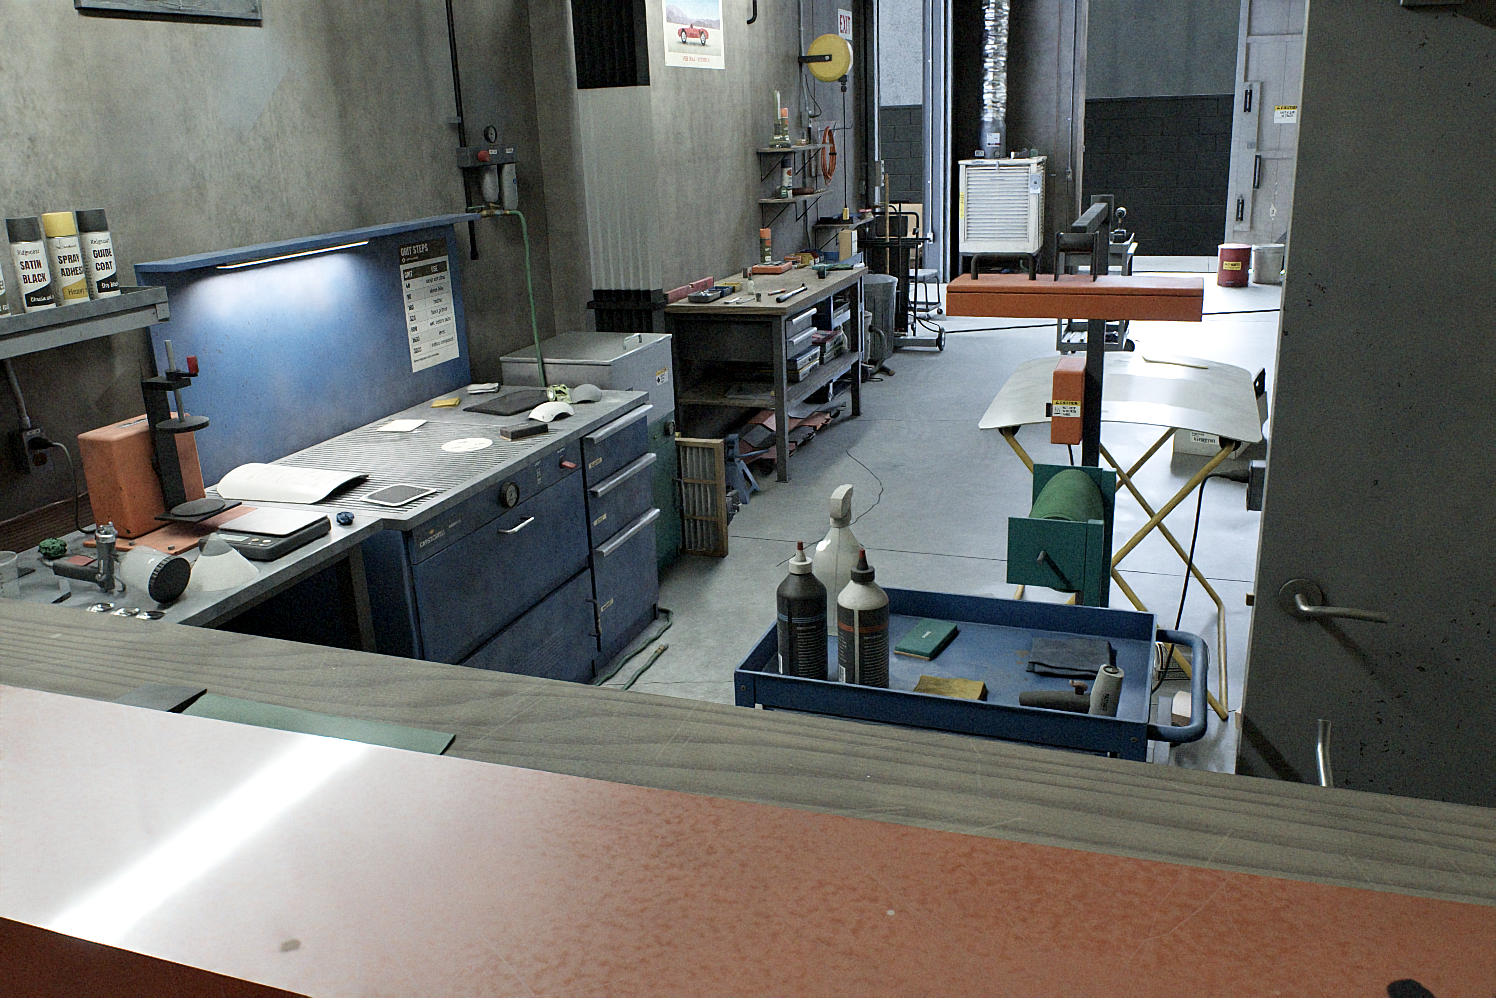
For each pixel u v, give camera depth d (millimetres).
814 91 8063
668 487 4765
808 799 467
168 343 2622
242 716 521
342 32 3620
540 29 4607
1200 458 6027
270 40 3340
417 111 4002
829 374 6498
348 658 609
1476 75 1573
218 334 3186
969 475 5905
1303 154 1671
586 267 4917
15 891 163
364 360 3771
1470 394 1694
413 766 193
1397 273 1678
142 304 2755
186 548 2634
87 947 153
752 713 537
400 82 3904
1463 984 135
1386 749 1887
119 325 2705
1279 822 437
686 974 143
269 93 3358
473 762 193
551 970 145
